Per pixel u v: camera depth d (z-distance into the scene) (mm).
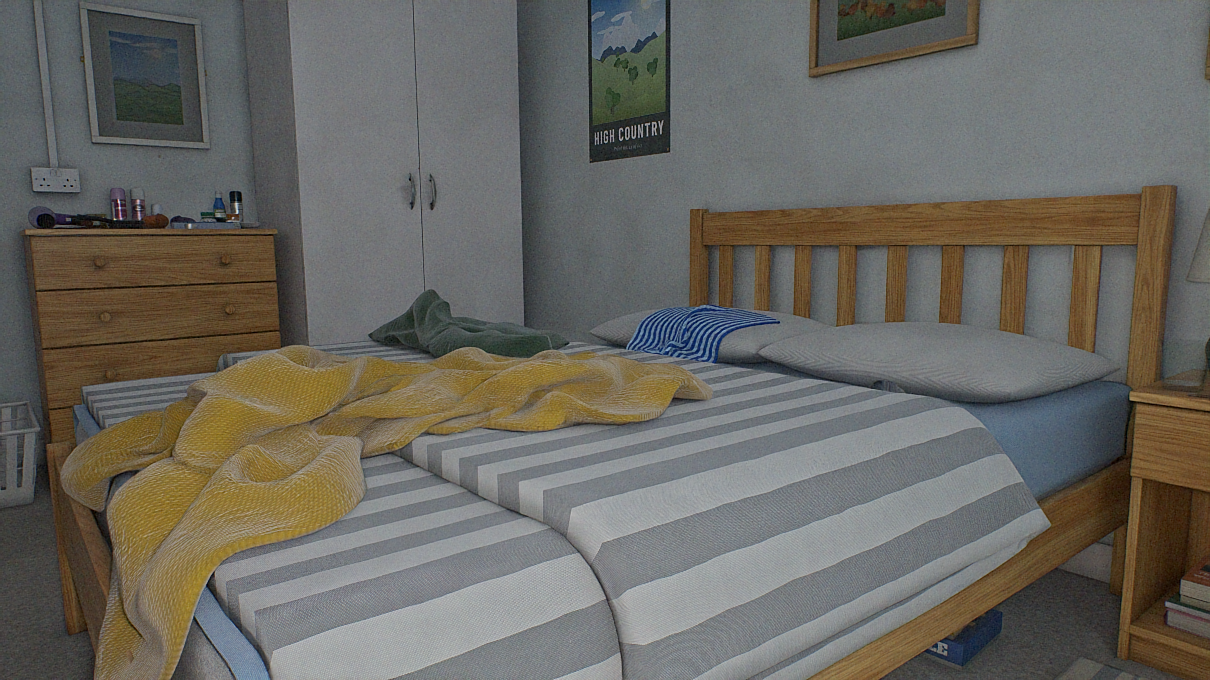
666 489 842
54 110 2956
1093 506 1617
